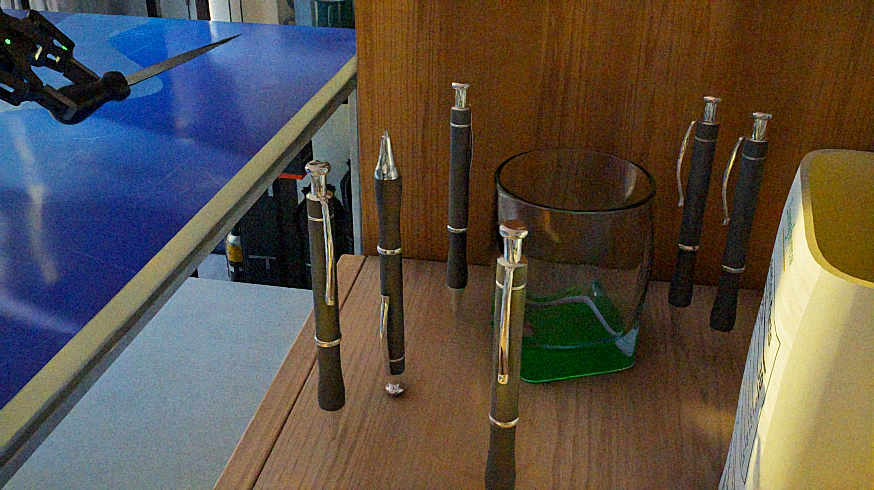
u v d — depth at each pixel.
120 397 1.528
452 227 0.464
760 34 0.458
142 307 0.834
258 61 1.391
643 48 0.471
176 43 1.483
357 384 0.438
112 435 1.439
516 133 0.506
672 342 0.473
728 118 0.481
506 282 0.290
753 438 0.271
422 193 0.535
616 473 0.383
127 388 1.551
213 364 1.617
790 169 0.489
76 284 0.766
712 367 0.453
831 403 0.242
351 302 0.508
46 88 0.888
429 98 0.505
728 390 0.436
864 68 0.457
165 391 1.544
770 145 0.484
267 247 1.971
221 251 2.469
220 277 2.361
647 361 0.458
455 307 0.490
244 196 1.061
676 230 0.517
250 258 1.986
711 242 0.517
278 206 1.923
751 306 0.507
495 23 0.479
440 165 0.524
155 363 1.619
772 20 0.453
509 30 0.479
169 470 1.366
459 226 0.463
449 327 0.485
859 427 0.242
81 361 0.708
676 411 0.421
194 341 1.683
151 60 1.390
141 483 1.340
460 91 0.430
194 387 1.555
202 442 1.425
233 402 1.518
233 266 2.148
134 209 0.902
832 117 0.471
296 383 0.438
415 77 0.501
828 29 0.451
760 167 0.402
